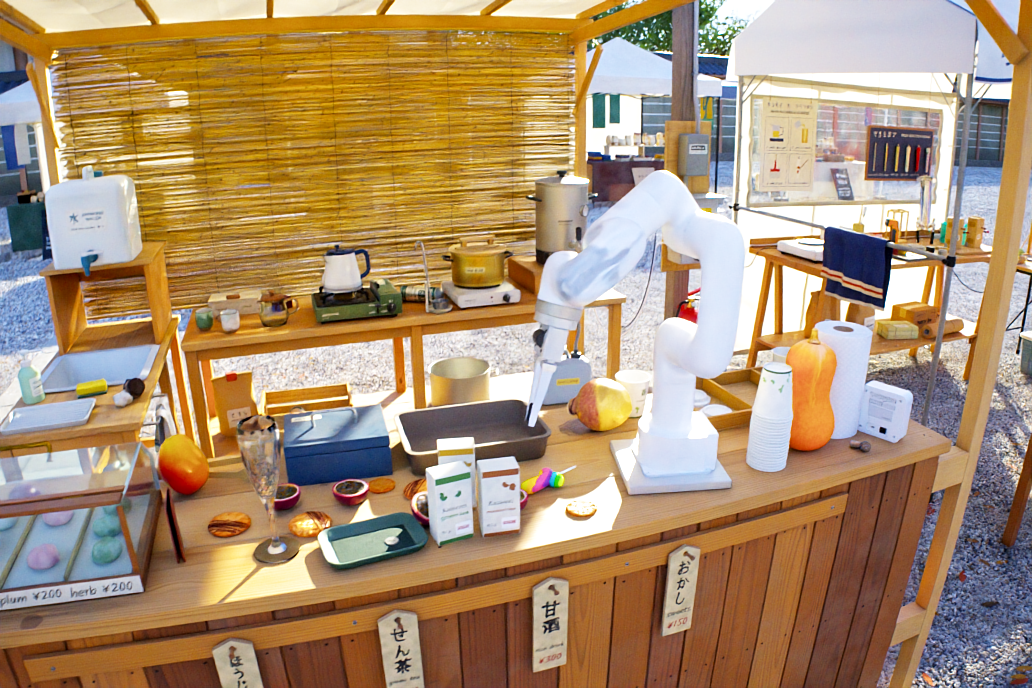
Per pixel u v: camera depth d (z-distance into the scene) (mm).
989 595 2167
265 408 3007
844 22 2802
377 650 1134
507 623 1204
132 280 2920
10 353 4804
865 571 1506
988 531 2533
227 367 4479
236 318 2670
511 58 3163
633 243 1118
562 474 1377
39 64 2543
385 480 1349
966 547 2445
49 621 930
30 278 7290
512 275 3406
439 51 3055
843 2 2782
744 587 1376
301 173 3023
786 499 1311
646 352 4654
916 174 4206
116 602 984
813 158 3914
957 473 1521
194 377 2634
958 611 2115
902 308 4129
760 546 1353
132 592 1000
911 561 1562
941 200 4375
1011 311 5554
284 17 2813
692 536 1266
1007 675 1819
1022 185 1322
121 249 2449
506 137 3270
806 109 3803
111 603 981
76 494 972
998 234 1380
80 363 2504
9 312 5893
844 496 1377
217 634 1017
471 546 1151
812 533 1402
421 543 1130
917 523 1522
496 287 3031
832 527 1413
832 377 1379
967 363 4051
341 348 4836
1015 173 1317
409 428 1538
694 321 3525
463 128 3193
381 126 3073
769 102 3712
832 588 1480
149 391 2171
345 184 3102
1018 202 1332
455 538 1161
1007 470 2991
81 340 2696
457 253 2961
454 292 2974
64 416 1958
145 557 1060
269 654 1071
